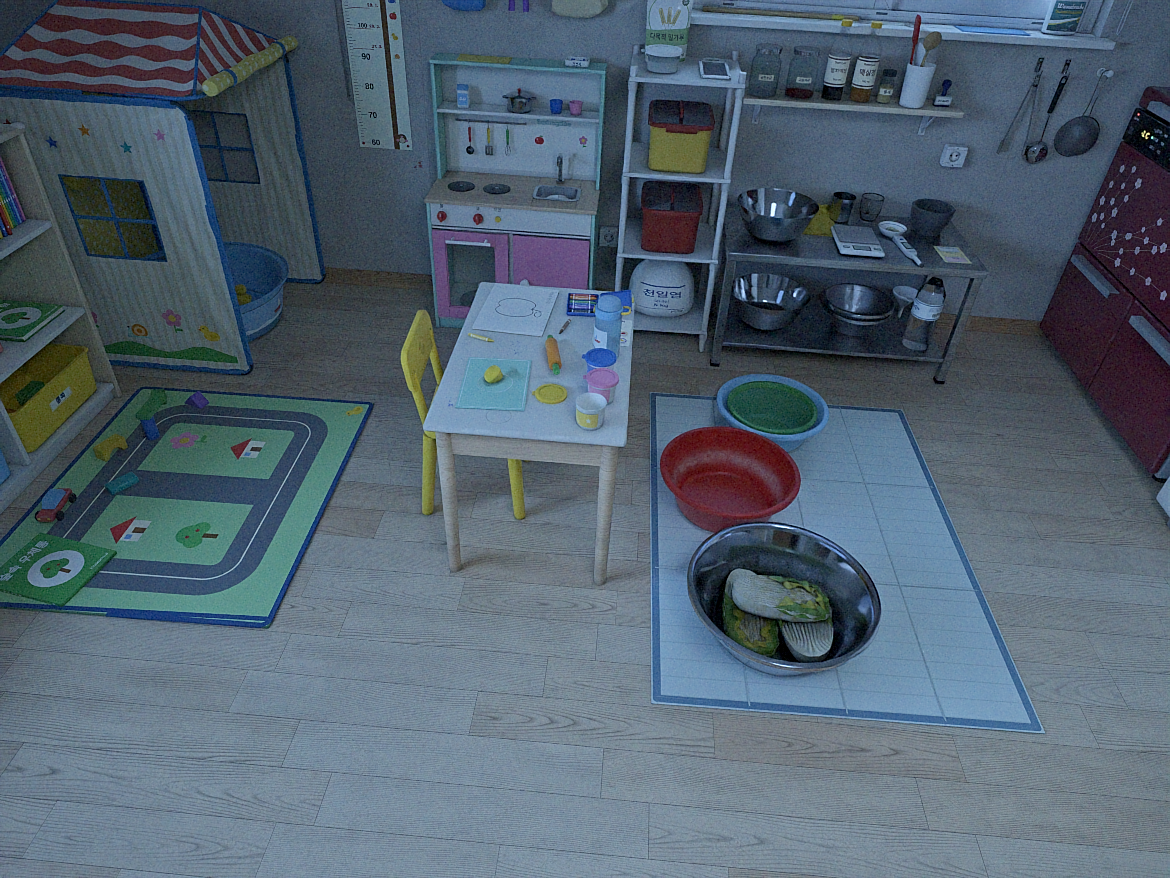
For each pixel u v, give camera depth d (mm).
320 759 1673
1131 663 1963
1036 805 1660
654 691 1837
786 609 1881
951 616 2054
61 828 1538
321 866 1504
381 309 3205
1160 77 2672
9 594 1976
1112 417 2673
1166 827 1635
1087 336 2854
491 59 2719
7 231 2182
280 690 1800
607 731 1754
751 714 1803
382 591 2042
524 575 2106
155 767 1644
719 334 2888
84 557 2069
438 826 1573
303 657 1873
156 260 2542
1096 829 1625
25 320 2335
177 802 1588
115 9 2409
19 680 1792
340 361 2889
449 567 2104
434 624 1966
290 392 2722
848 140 2871
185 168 2352
